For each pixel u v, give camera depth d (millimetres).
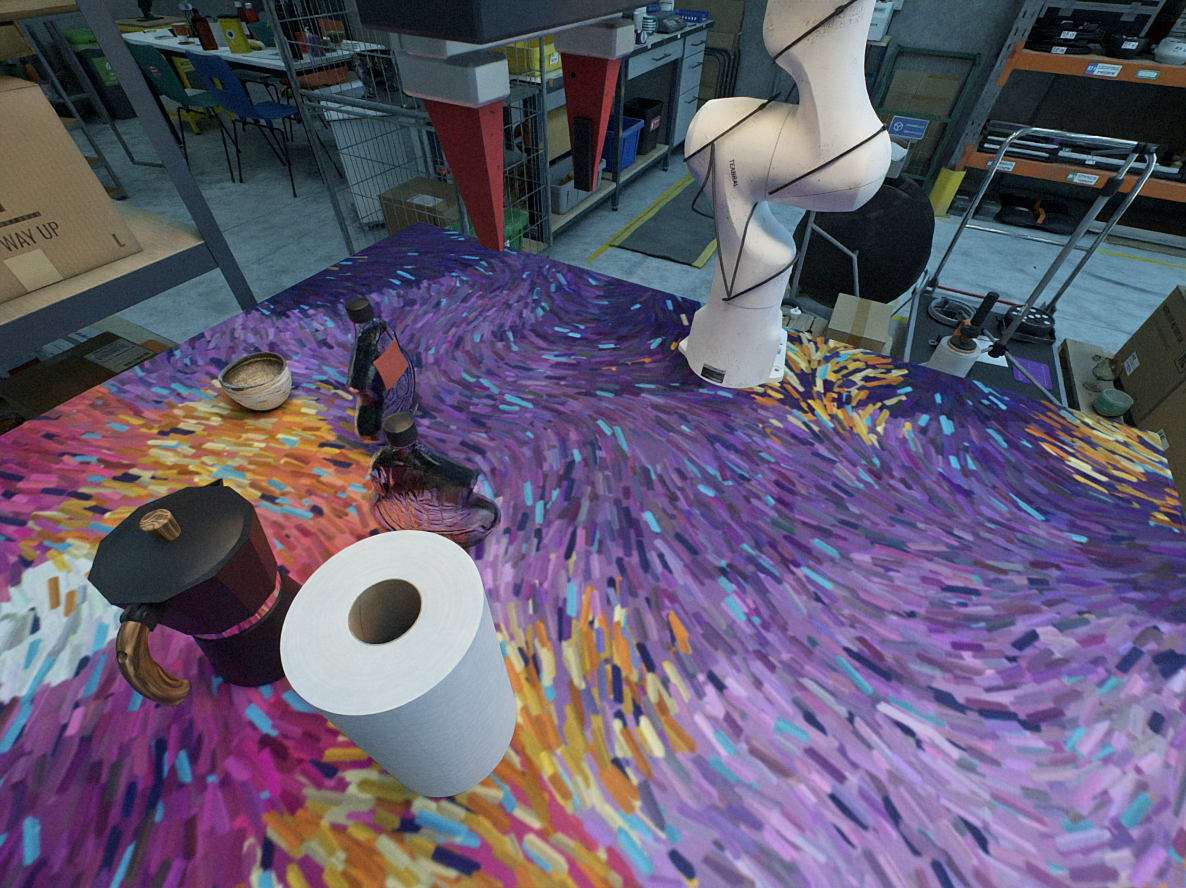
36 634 544
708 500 691
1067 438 791
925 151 4107
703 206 3634
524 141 2716
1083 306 2819
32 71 4350
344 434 760
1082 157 3271
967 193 3698
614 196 3491
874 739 494
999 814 454
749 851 432
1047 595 605
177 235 965
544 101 2276
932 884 420
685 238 3264
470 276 1094
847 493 705
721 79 4183
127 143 4290
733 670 536
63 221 815
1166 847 441
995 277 3027
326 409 796
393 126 2960
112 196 3428
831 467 738
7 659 526
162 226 990
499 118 176
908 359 2117
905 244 2207
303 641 316
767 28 565
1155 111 3492
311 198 3589
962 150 3380
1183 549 654
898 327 2628
